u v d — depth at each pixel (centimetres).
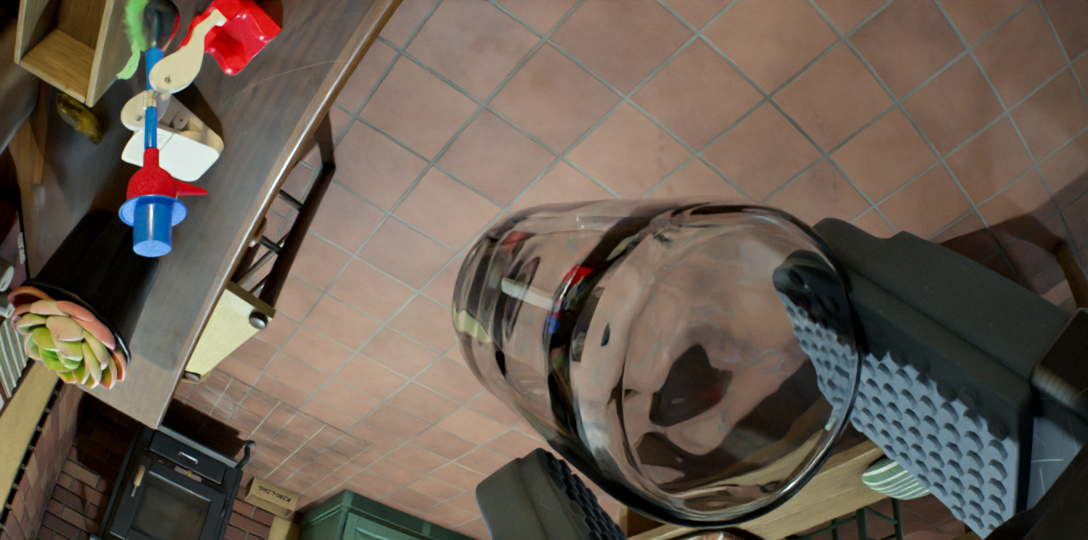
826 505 155.6
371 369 209.7
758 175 137.7
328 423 242.4
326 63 34.4
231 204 43.3
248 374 223.3
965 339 6.0
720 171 138.2
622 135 134.5
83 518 246.5
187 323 55.2
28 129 39.0
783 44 113.9
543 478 8.1
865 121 123.2
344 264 173.0
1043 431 5.2
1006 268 147.0
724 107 126.3
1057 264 142.9
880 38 108.8
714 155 135.3
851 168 132.6
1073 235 134.5
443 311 183.3
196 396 242.4
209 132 38.1
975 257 146.0
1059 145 116.4
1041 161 120.8
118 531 204.4
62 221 46.5
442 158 143.7
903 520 272.1
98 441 270.4
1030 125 114.8
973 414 5.9
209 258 47.9
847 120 123.9
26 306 37.6
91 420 272.8
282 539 313.6
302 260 173.6
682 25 114.2
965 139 121.4
